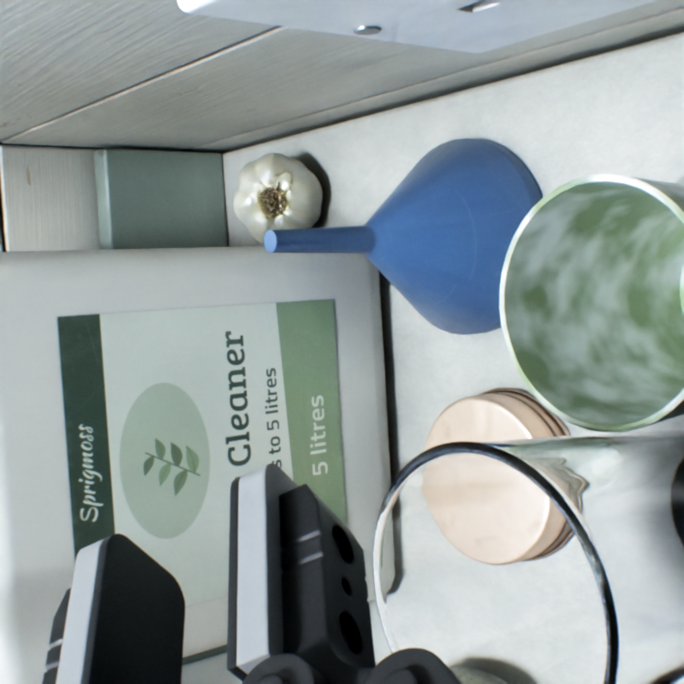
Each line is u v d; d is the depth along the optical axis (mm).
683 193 296
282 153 585
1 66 386
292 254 487
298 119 542
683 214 282
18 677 401
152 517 435
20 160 571
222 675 557
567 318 353
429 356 503
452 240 432
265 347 471
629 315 371
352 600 152
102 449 421
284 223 545
